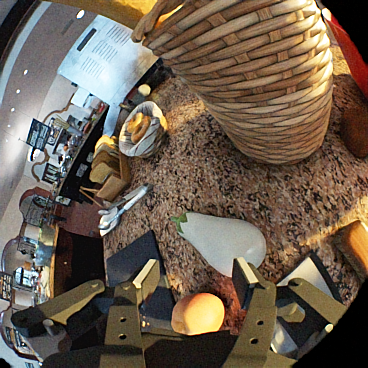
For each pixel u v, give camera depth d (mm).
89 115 6487
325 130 96
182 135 392
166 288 216
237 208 204
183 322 108
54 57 3257
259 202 178
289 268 100
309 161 128
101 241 2159
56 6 1152
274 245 133
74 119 9530
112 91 614
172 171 364
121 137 572
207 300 127
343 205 63
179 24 61
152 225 336
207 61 87
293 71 52
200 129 346
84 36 397
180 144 383
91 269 1678
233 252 119
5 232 4425
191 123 383
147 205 382
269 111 96
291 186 145
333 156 91
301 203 124
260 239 116
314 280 58
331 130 96
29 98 3529
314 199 108
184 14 52
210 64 88
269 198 168
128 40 461
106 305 54
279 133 115
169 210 316
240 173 223
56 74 4571
